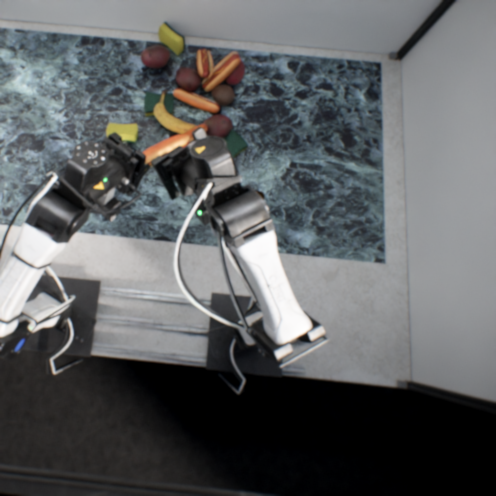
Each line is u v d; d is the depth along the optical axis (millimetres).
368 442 1937
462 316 984
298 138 1321
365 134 1324
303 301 1204
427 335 1106
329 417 1961
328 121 1334
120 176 811
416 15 1216
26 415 1959
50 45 1395
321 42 1369
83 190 722
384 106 1348
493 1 985
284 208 1267
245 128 1328
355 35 1322
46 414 1960
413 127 1272
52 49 1391
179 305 1201
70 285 1187
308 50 1395
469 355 949
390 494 1888
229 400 1977
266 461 1917
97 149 726
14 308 721
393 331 1186
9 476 238
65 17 1379
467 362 953
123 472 1905
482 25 1014
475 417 1964
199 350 1172
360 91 1359
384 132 1327
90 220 1257
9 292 711
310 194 1278
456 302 1009
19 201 1270
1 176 1288
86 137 1319
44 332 1157
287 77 1370
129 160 802
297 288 1213
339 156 1307
